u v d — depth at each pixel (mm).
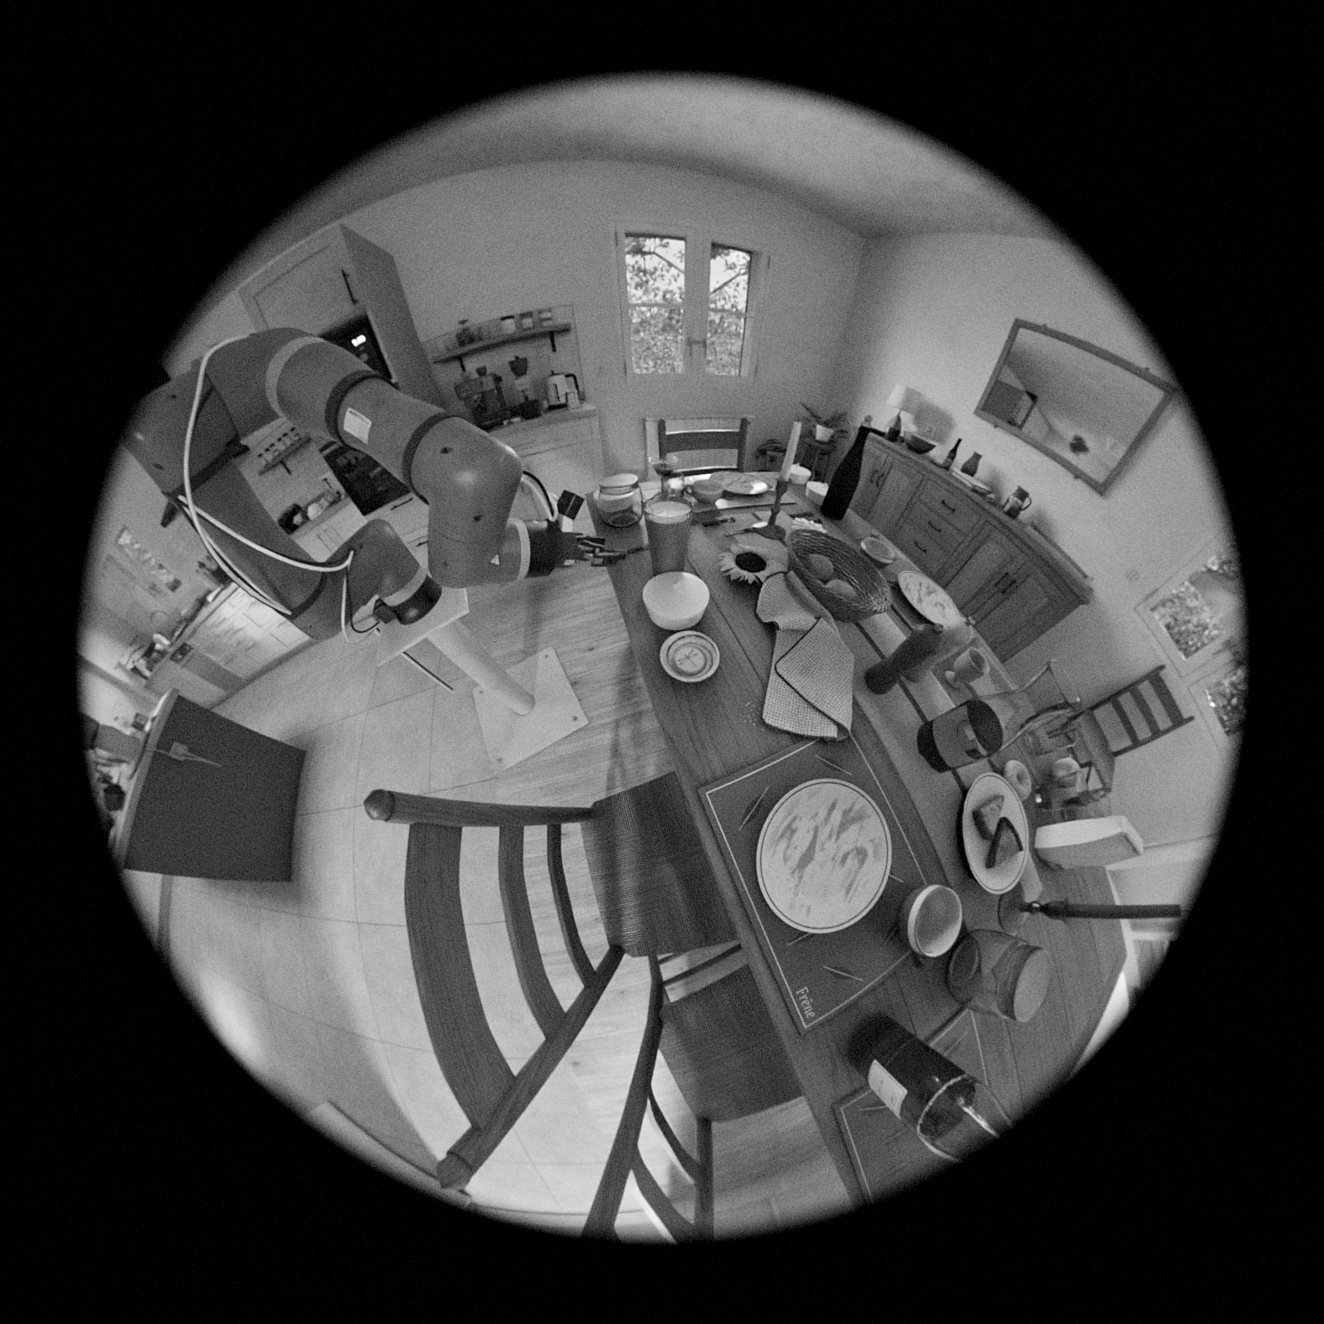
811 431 2094
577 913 740
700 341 1281
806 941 217
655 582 486
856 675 425
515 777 1017
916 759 335
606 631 1431
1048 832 191
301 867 592
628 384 1467
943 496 1058
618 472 2046
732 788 333
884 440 1245
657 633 479
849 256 671
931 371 895
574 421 1195
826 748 356
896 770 331
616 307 993
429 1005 87
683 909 456
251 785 528
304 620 276
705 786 336
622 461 1975
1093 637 554
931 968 158
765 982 196
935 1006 121
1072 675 702
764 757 359
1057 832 174
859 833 281
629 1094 133
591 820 561
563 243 573
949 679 407
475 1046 88
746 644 465
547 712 1169
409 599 508
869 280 762
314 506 829
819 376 1607
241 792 458
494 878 784
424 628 532
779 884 255
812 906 236
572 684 1261
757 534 655
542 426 1155
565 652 1362
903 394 1051
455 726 1131
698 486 738
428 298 559
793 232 585
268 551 144
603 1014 521
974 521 936
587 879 813
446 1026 84
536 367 1176
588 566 1737
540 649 1375
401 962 504
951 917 170
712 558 596
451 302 640
